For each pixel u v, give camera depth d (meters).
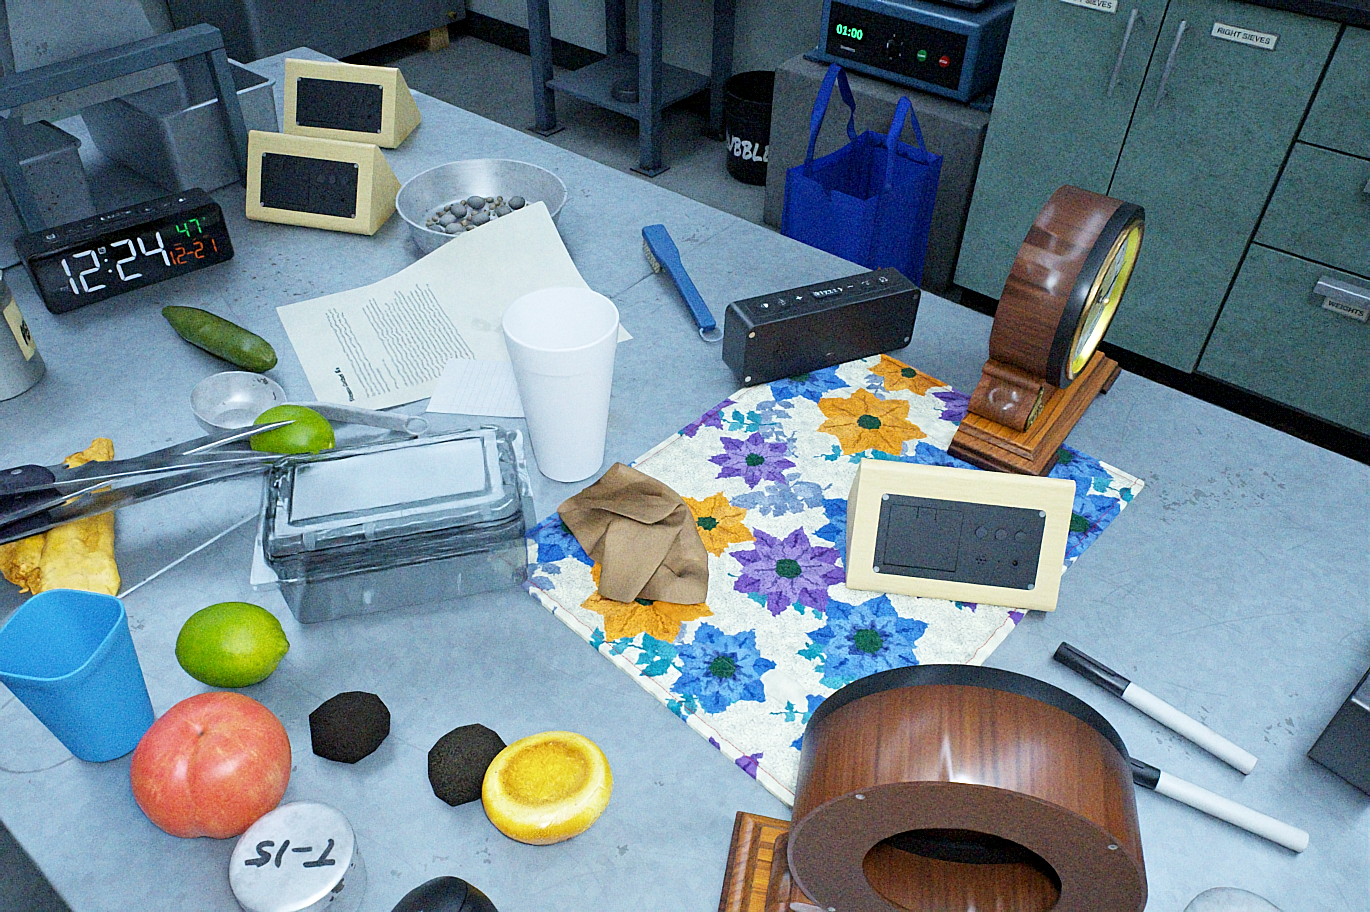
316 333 0.991
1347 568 0.789
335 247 1.120
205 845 0.596
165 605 0.731
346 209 1.131
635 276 1.090
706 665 0.698
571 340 0.825
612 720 0.668
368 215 1.129
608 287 1.072
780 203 2.901
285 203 1.142
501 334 0.999
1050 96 2.162
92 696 0.586
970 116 2.452
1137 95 2.052
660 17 2.917
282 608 0.732
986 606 0.744
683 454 0.865
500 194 1.211
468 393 0.927
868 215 2.304
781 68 2.673
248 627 0.653
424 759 0.642
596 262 1.110
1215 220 2.078
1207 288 2.158
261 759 0.571
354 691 0.661
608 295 1.060
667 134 3.430
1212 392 2.361
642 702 0.679
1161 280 2.211
